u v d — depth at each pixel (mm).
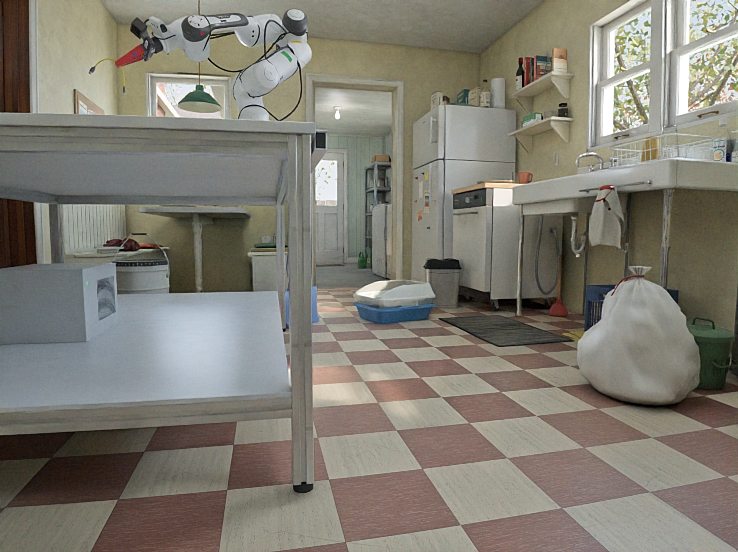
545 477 1071
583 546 823
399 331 2706
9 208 2494
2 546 796
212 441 1258
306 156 945
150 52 1666
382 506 960
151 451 1191
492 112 3960
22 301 1357
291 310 967
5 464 1094
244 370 1134
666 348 1452
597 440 1261
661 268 1982
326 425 1375
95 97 3488
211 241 4330
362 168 8530
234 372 1117
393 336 2574
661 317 1472
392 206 4814
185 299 2339
